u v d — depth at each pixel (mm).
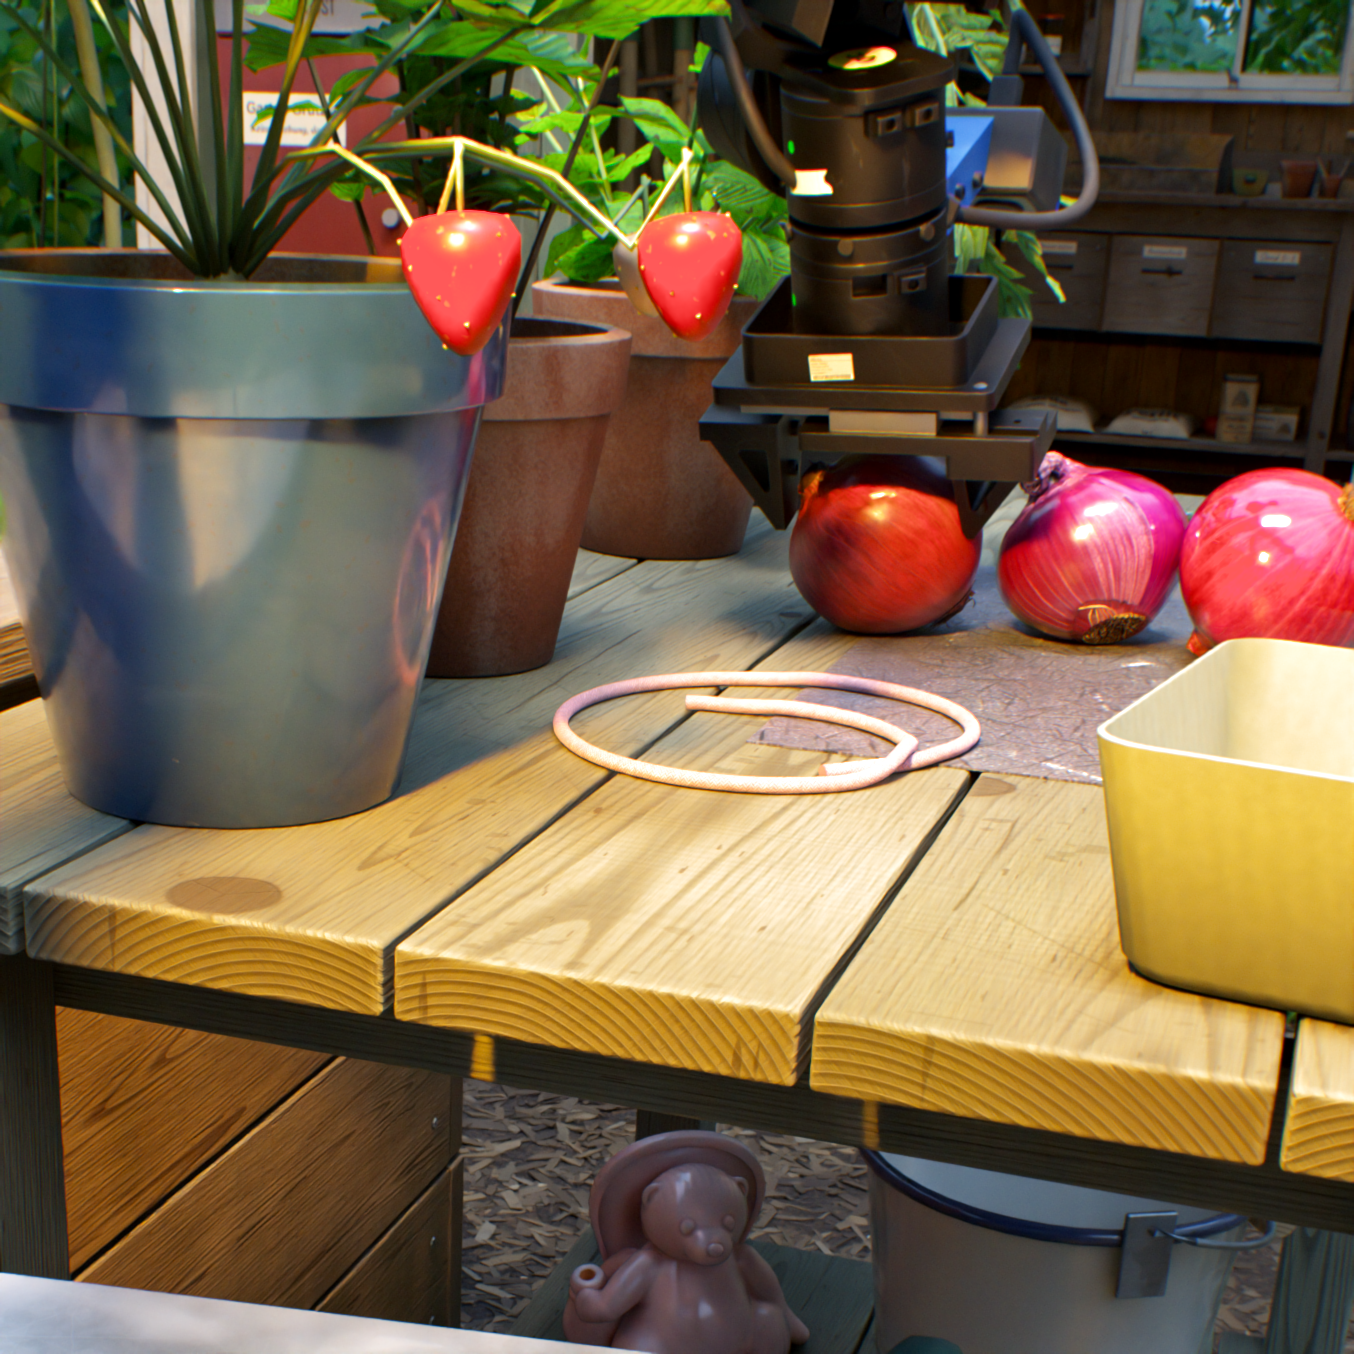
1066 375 7454
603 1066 593
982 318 796
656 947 532
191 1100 1150
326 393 544
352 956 533
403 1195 1468
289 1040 626
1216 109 7021
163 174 2972
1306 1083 467
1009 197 859
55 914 559
